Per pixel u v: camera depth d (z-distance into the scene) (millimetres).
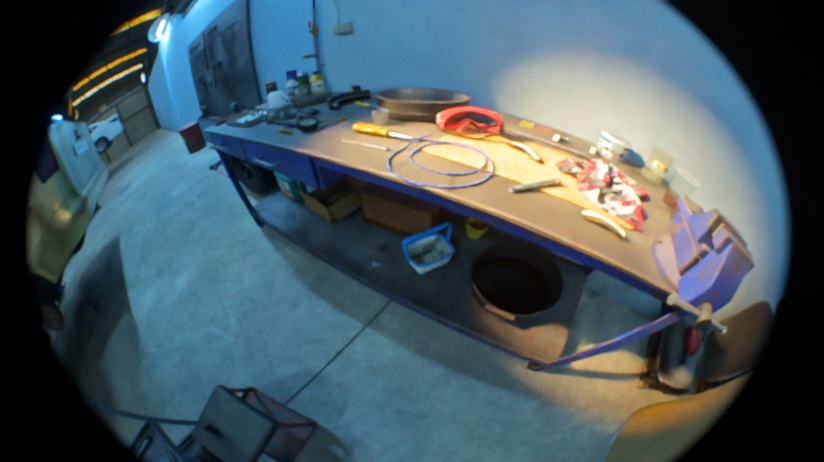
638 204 369
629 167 545
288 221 1294
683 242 236
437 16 544
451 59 698
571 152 558
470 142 538
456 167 455
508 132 619
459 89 797
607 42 324
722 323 401
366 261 1105
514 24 455
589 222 351
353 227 1259
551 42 451
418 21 593
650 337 835
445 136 559
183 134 2367
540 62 541
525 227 351
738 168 215
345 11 630
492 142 546
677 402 291
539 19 389
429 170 439
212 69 1371
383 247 1165
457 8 481
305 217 1316
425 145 511
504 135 588
